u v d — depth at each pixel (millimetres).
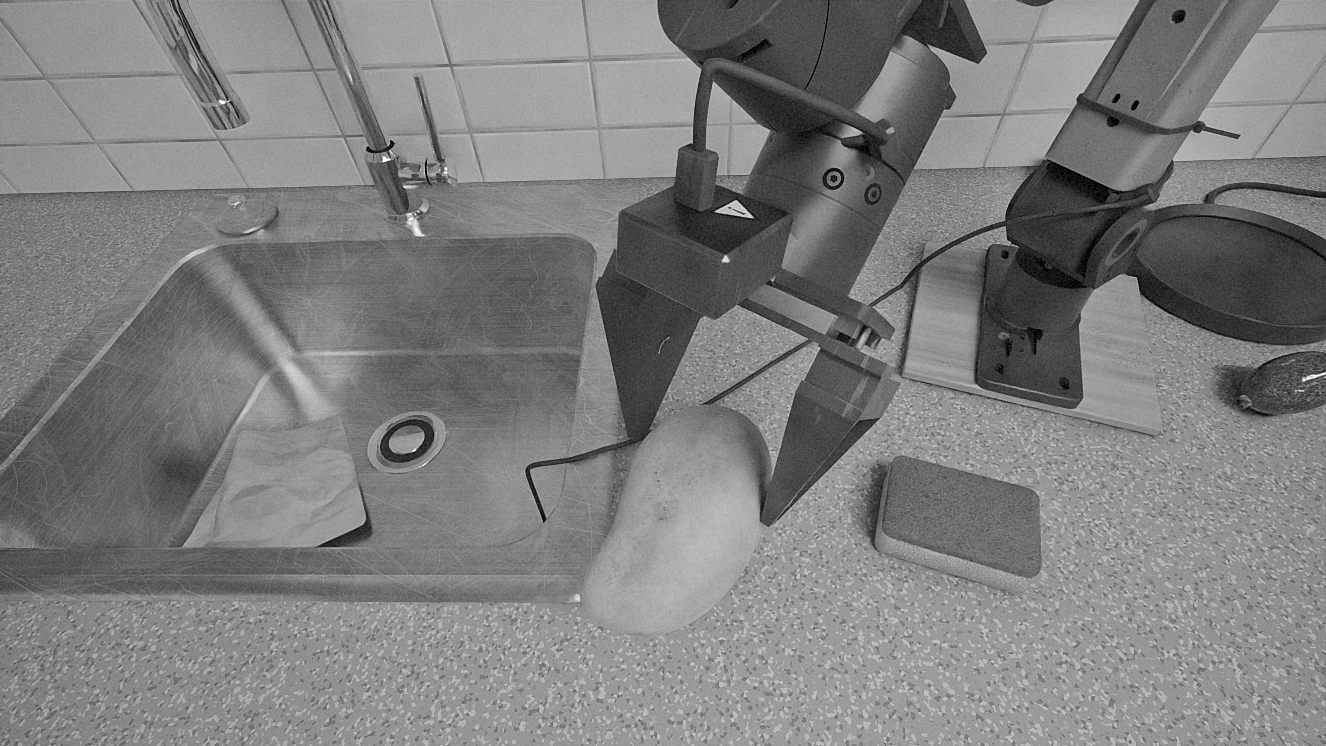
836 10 188
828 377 235
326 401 773
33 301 658
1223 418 491
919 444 488
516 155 744
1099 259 438
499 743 365
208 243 710
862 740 357
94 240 728
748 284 199
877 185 245
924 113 243
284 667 399
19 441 530
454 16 632
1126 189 412
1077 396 486
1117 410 488
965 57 254
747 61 194
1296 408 466
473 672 392
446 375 793
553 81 678
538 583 424
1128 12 615
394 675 393
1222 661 376
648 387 316
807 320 236
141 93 701
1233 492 449
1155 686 369
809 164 244
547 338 800
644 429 336
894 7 210
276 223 730
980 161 735
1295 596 400
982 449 482
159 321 662
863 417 237
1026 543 397
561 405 751
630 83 677
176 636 416
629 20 630
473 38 647
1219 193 685
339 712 380
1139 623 393
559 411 745
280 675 396
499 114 707
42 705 392
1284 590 402
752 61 194
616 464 489
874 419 284
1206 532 430
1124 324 548
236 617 423
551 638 403
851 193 243
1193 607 398
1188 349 540
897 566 424
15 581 444
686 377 546
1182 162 728
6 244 730
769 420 510
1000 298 539
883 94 236
